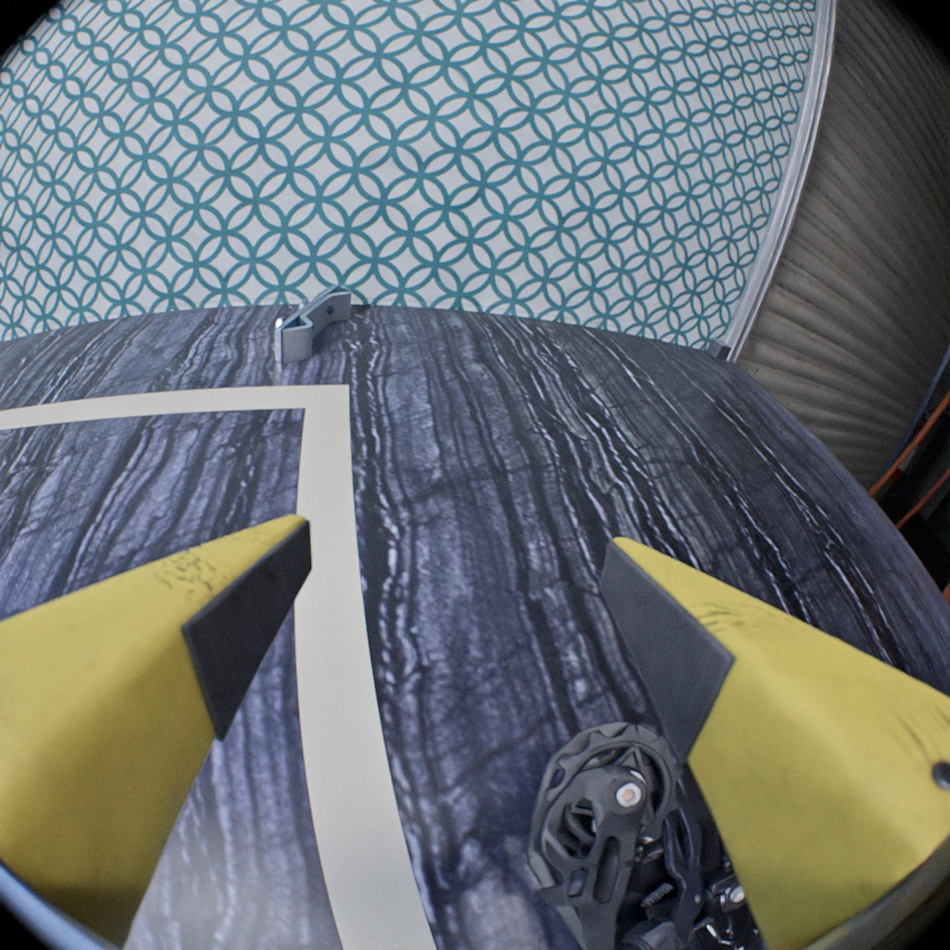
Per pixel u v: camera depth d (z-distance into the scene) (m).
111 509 0.192
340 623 0.184
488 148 0.380
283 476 0.245
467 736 0.157
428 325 0.455
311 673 0.162
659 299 0.563
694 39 0.282
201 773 0.115
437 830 0.124
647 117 0.371
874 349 1.078
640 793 0.101
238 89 0.257
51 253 0.276
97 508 0.189
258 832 0.106
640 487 0.308
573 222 0.462
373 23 0.245
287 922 0.080
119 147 0.240
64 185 0.231
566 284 0.520
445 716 0.162
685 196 0.455
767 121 0.369
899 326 1.027
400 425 0.305
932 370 1.281
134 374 0.293
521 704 0.172
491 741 0.157
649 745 0.117
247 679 0.059
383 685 0.167
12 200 0.196
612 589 0.093
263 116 0.290
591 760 0.121
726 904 0.082
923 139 0.459
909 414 1.467
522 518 0.259
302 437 0.275
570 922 0.086
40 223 0.243
